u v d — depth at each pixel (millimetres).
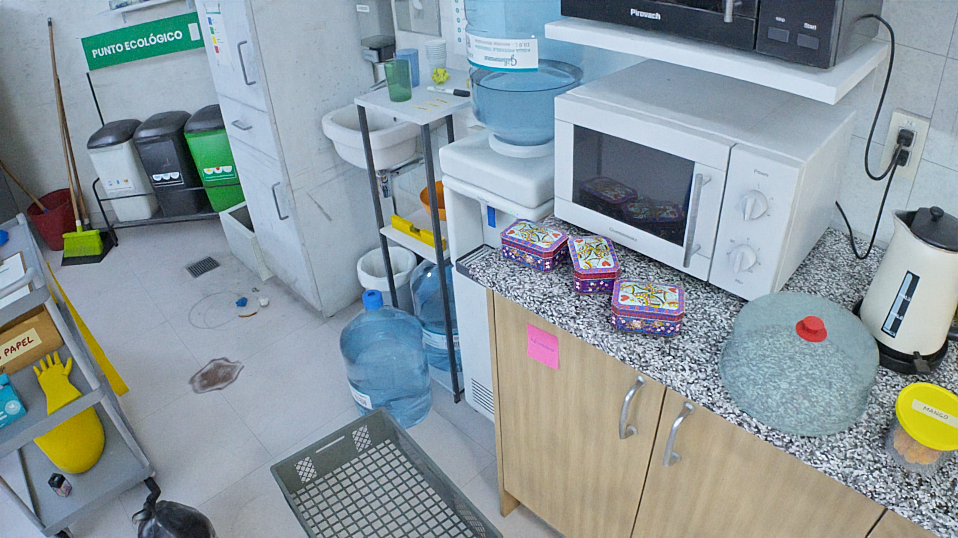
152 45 2742
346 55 2013
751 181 843
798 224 884
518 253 1089
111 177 2899
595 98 1036
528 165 1329
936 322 735
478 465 1803
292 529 1642
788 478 801
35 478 1607
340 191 2230
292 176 2057
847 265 1019
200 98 2969
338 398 2078
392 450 1865
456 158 1411
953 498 596
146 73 2871
